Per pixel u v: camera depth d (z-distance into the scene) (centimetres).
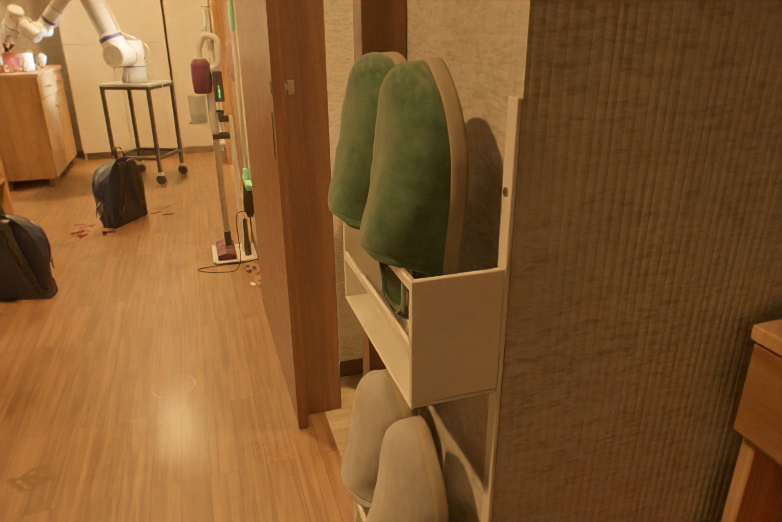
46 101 431.6
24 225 252.5
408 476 56.5
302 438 175.9
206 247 323.5
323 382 183.8
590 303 51.5
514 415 53.4
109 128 437.1
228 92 483.8
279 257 172.4
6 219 249.3
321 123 155.5
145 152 543.0
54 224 361.1
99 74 505.4
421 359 47.8
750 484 61.7
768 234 55.2
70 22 485.7
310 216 163.6
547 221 47.1
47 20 421.5
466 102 51.6
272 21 137.2
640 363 56.0
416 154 43.4
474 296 47.2
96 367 212.0
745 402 57.7
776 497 64.1
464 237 55.5
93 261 305.4
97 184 343.4
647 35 44.0
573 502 60.2
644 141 47.2
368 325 62.0
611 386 55.9
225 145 537.0
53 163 434.9
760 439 56.5
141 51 428.9
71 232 347.3
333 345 180.3
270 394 196.6
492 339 49.3
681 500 65.8
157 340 229.9
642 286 52.6
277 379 204.8
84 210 387.4
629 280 51.9
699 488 66.0
